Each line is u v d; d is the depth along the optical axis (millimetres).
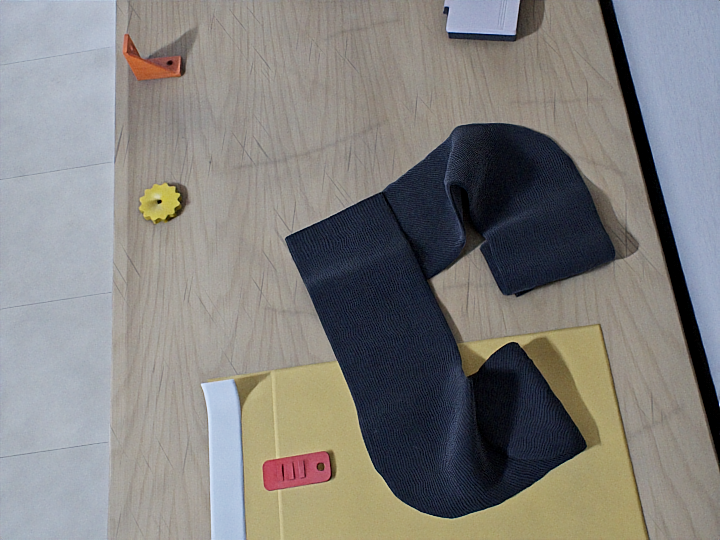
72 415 1914
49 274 2055
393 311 774
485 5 871
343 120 861
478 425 724
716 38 604
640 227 779
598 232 769
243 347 783
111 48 2288
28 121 2232
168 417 767
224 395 760
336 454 735
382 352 758
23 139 2212
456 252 785
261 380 769
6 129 2230
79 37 2315
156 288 816
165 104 895
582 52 856
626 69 866
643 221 781
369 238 801
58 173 2160
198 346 789
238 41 914
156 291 815
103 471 1857
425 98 858
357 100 868
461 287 778
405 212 810
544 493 702
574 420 721
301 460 733
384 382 750
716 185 647
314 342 776
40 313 2019
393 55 883
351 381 754
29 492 1860
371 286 780
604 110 828
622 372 732
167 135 880
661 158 785
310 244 810
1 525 1841
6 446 1906
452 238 792
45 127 2218
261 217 831
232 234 828
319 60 892
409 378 749
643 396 722
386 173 832
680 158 727
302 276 799
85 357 1962
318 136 857
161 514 735
